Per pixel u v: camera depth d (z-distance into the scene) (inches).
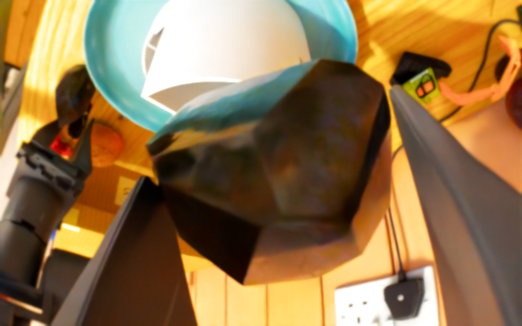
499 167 11.95
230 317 22.76
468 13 8.47
